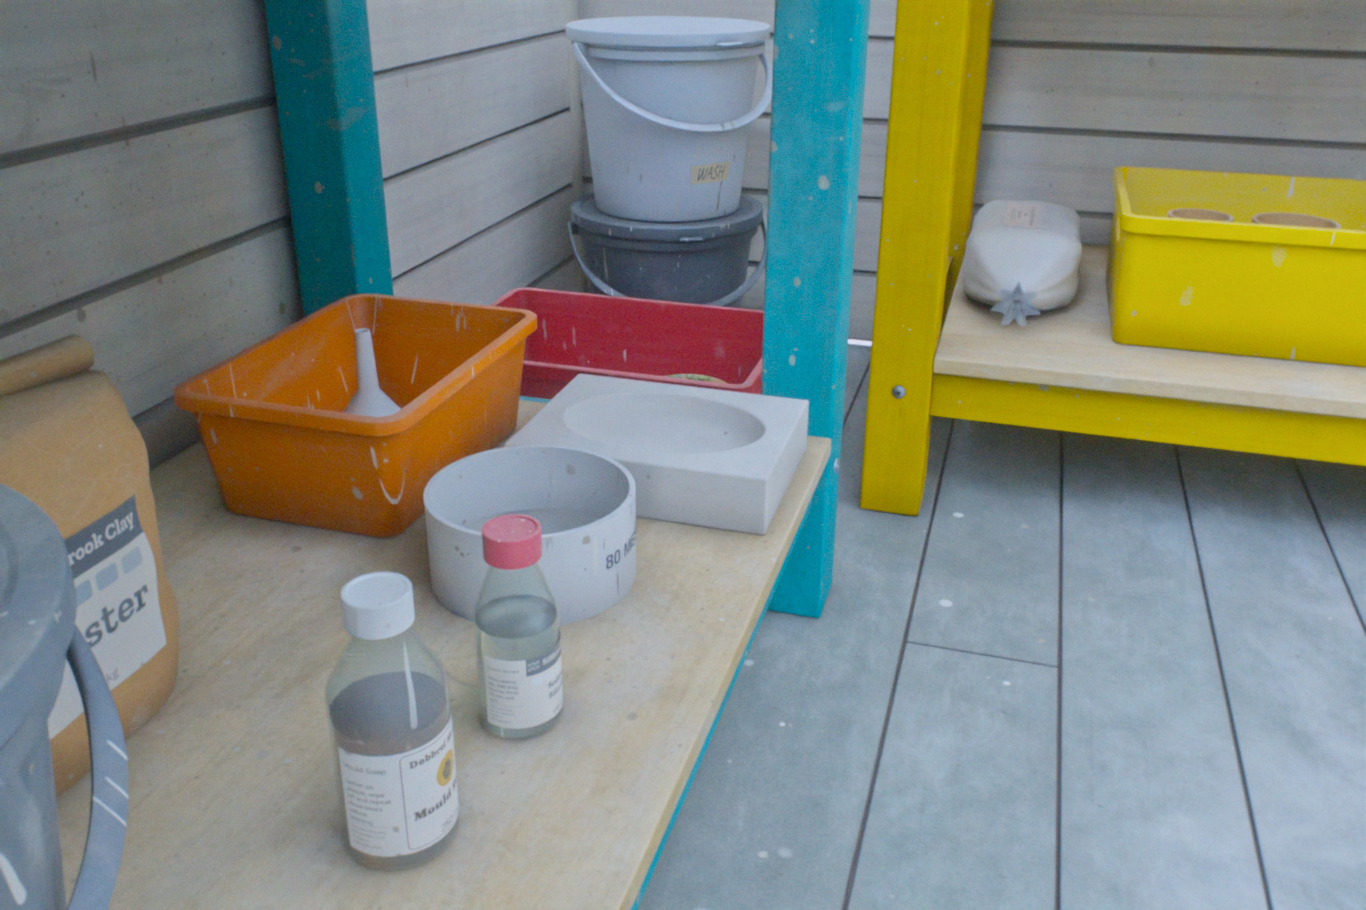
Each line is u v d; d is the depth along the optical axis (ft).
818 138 3.289
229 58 3.582
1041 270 4.564
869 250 6.172
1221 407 4.091
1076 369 4.173
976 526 4.474
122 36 3.160
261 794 2.144
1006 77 5.660
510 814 2.098
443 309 3.660
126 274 3.277
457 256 5.173
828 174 3.319
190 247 3.515
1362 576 4.142
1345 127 5.318
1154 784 3.144
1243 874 2.848
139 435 2.241
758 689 3.526
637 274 5.455
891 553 4.282
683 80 5.084
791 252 3.435
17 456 1.980
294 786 2.164
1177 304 4.292
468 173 5.180
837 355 3.527
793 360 3.560
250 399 3.249
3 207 2.860
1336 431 4.008
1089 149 5.671
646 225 5.337
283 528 3.071
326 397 3.586
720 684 2.460
